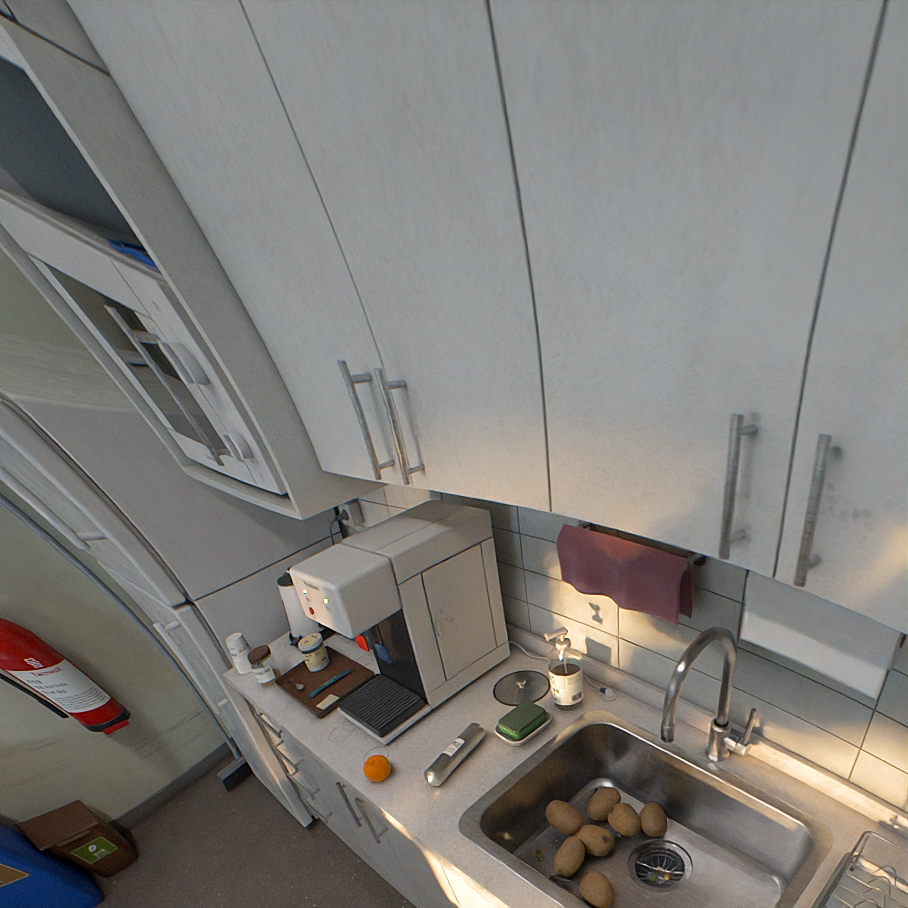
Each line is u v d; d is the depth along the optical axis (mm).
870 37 321
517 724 1235
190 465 1155
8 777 1809
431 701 1297
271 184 623
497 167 460
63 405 1064
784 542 568
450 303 562
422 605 1117
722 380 463
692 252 406
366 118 513
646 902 1258
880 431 420
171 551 1239
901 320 360
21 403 1040
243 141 616
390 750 1250
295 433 881
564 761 1311
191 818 2208
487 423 657
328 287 655
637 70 380
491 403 628
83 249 854
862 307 368
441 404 672
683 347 458
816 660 773
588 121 407
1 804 1831
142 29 626
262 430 844
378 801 1158
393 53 473
